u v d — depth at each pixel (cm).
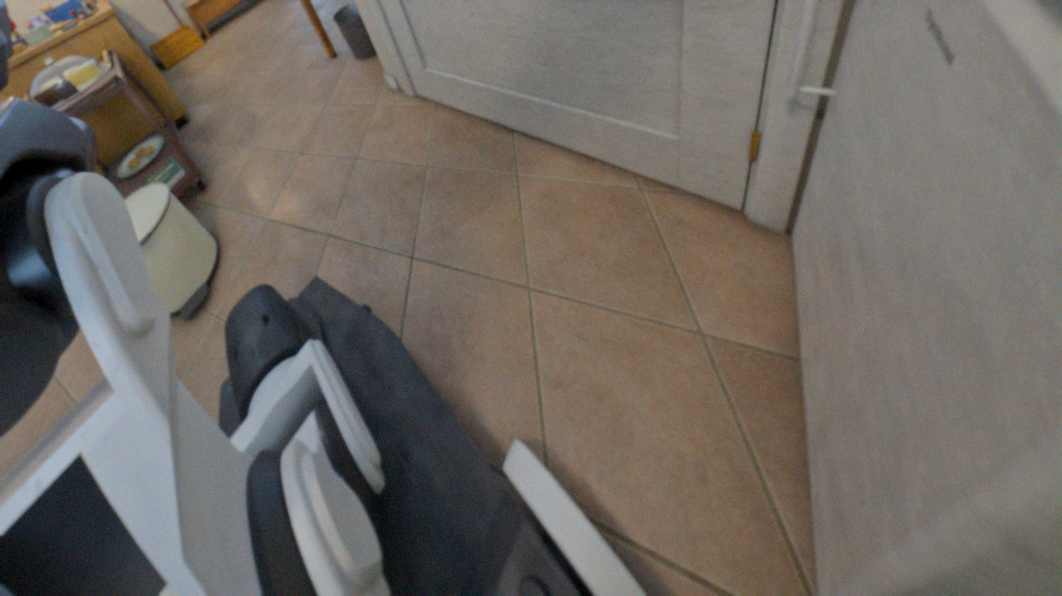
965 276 22.1
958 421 21.7
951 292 23.2
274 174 143.5
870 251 35.0
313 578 23.5
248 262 112.6
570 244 82.7
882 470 29.5
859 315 36.1
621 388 61.4
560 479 56.0
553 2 81.4
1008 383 18.5
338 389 54.3
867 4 41.0
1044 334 16.8
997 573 20.9
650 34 69.9
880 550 28.7
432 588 44.2
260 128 176.9
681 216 79.1
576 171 96.9
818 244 51.0
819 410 44.9
